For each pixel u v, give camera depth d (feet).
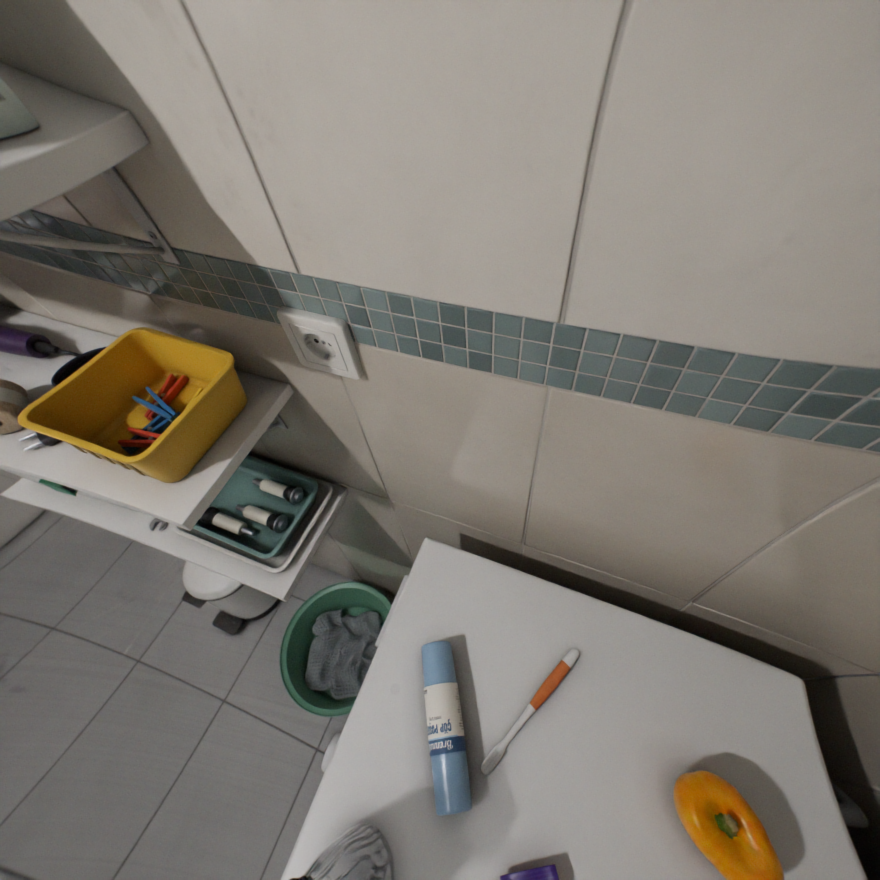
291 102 1.026
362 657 4.627
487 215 1.047
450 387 1.609
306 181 1.163
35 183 1.097
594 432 1.510
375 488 2.678
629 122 0.823
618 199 0.919
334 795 1.879
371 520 3.192
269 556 2.479
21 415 1.709
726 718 1.910
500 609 2.202
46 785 4.536
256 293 1.606
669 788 1.810
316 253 1.343
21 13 1.190
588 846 1.746
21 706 4.902
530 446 1.716
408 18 0.839
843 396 1.098
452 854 1.761
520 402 1.530
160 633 5.089
